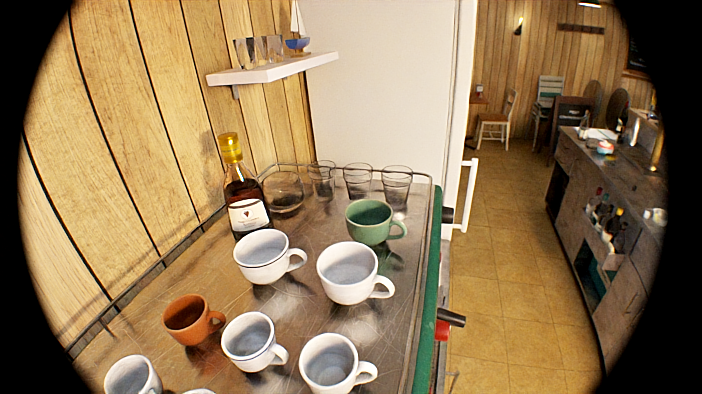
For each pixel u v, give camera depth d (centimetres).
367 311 38.9
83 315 40.0
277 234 46.5
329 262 42.3
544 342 157.9
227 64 68.9
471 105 445.7
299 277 45.4
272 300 41.7
